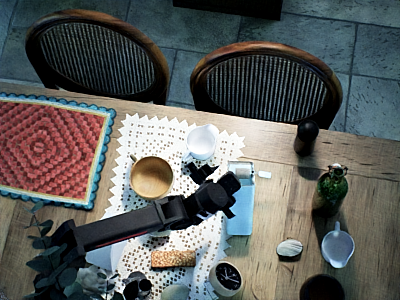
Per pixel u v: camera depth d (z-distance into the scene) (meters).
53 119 2.278
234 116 2.260
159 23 3.262
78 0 3.317
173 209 1.772
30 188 2.206
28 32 2.290
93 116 2.278
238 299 2.079
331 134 2.228
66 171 2.220
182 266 2.101
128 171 2.213
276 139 2.230
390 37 3.194
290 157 2.209
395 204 2.150
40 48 2.377
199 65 2.228
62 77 2.502
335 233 2.081
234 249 2.125
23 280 2.121
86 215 2.176
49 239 1.448
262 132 2.239
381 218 2.138
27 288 2.113
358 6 3.250
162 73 2.315
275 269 2.102
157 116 2.270
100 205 2.185
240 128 2.246
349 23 3.224
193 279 2.100
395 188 2.166
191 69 3.183
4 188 2.214
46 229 1.431
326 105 2.307
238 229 2.116
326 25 3.226
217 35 3.231
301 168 2.197
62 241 1.748
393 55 3.166
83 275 1.646
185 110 2.272
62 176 2.215
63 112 2.284
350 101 3.105
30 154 2.245
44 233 1.426
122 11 3.289
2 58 3.237
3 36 3.272
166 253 2.112
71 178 2.212
